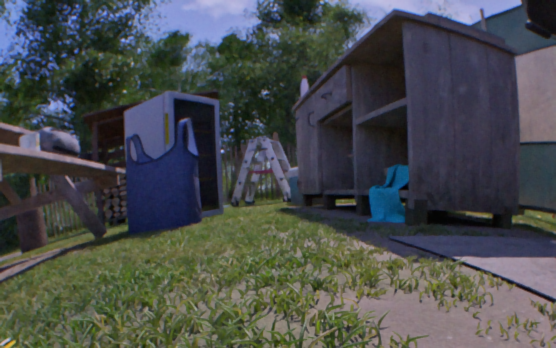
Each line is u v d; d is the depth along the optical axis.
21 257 1.925
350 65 1.355
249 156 3.388
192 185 1.492
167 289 0.469
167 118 1.606
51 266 0.881
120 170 1.849
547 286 0.466
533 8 0.441
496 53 0.970
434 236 0.911
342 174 2.119
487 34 0.911
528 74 1.159
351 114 1.630
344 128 1.986
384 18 0.881
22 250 2.454
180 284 0.487
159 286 0.503
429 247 0.738
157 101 1.565
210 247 0.772
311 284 0.465
